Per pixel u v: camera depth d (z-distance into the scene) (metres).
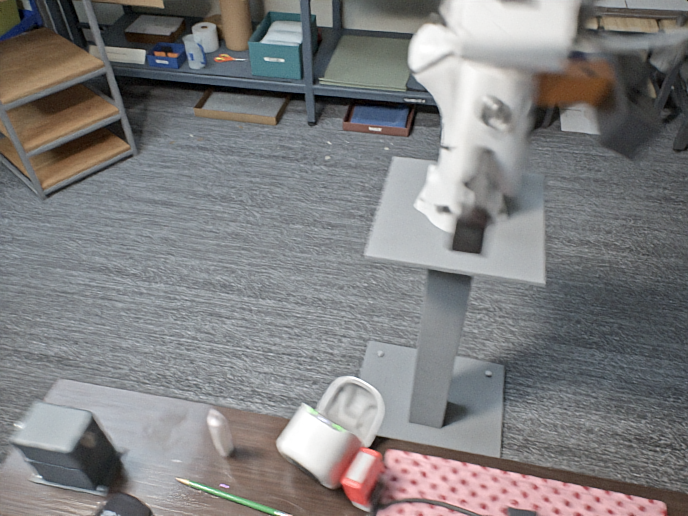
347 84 2.792
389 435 1.731
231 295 2.150
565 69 0.417
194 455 0.857
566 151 2.762
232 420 0.896
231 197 2.558
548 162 2.703
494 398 1.814
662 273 2.196
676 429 1.748
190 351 1.973
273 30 2.904
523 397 1.829
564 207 2.474
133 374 1.912
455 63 0.953
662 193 2.529
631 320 2.040
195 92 3.212
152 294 2.160
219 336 2.016
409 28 3.221
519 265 1.113
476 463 0.842
